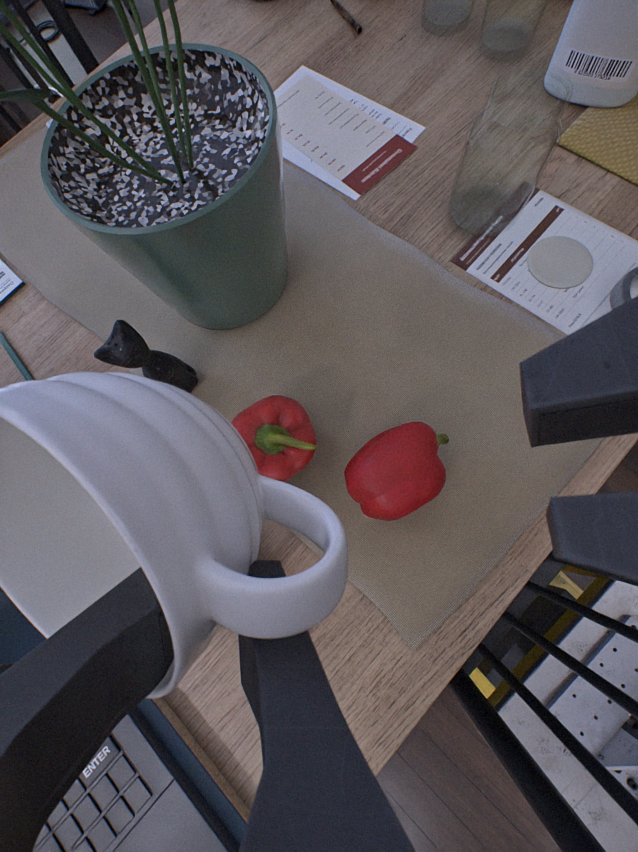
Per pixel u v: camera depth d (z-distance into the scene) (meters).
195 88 0.314
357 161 0.458
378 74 0.494
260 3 0.558
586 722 0.506
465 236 0.416
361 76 0.496
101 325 0.436
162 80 0.314
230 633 0.337
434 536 0.336
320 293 0.414
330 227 0.435
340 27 0.525
